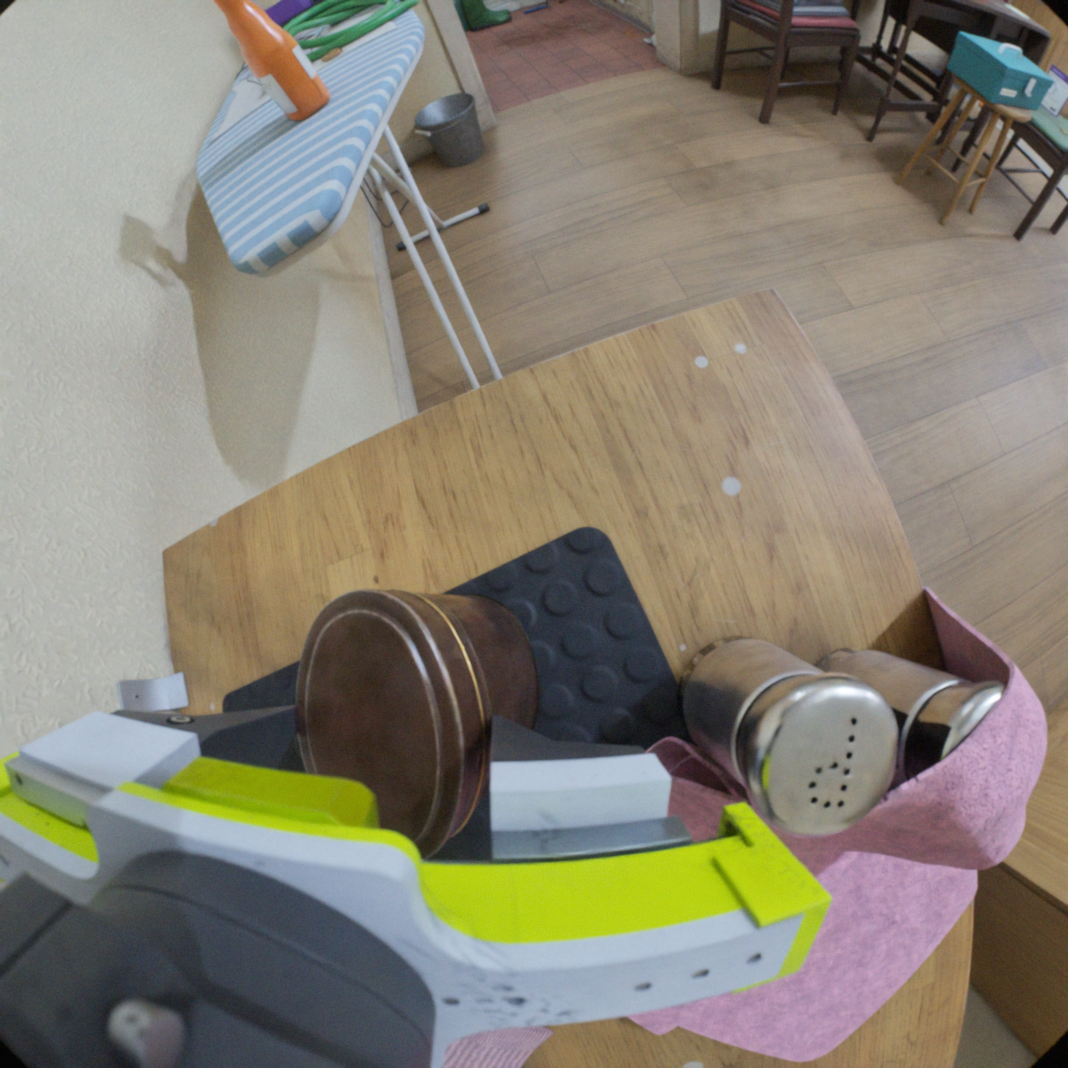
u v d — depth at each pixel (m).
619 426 0.241
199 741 0.080
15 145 0.153
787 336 0.225
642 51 1.394
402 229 0.823
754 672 0.134
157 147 0.373
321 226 0.257
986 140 0.567
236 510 0.303
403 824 0.116
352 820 0.050
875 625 0.187
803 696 0.097
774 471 0.215
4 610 0.175
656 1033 0.150
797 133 1.110
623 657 0.214
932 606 0.174
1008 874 0.340
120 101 0.284
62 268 0.248
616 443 0.239
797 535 0.206
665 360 0.241
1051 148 0.460
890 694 0.123
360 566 0.264
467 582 0.242
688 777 0.190
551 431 0.250
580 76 1.427
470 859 0.211
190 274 0.446
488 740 0.140
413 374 1.254
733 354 0.232
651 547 0.224
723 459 0.223
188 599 0.303
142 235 0.359
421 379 1.242
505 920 0.052
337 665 0.131
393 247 1.406
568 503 0.240
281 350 0.644
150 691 0.276
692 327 0.241
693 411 0.232
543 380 0.257
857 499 0.201
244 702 0.266
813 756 0.092
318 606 0.267
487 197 1.350
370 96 0.273
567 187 1.274
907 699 0.113
